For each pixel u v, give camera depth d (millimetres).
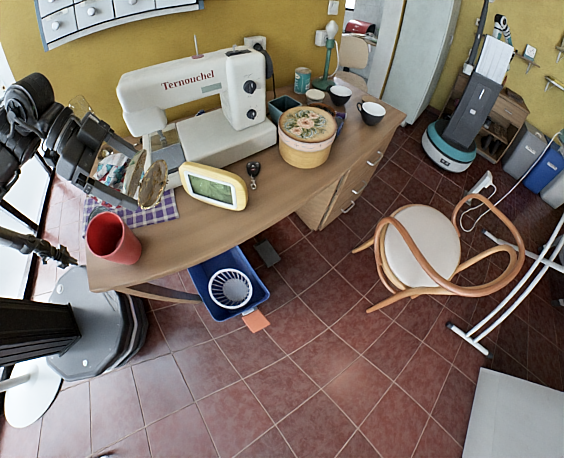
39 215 428
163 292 324
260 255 791
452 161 1209
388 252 507
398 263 455
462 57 1656
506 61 777
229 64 410
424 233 530
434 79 1651
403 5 1468
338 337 405
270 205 403
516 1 847
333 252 848
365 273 717
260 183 456
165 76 339
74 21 229
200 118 555
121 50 461
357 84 1564
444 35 1271
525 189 835
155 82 328
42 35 179
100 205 297
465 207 951
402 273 418
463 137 1196
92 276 139
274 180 467
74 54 346
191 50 624
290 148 484
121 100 294
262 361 291
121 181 383
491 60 882
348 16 2880
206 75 395
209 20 615
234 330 431
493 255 512
